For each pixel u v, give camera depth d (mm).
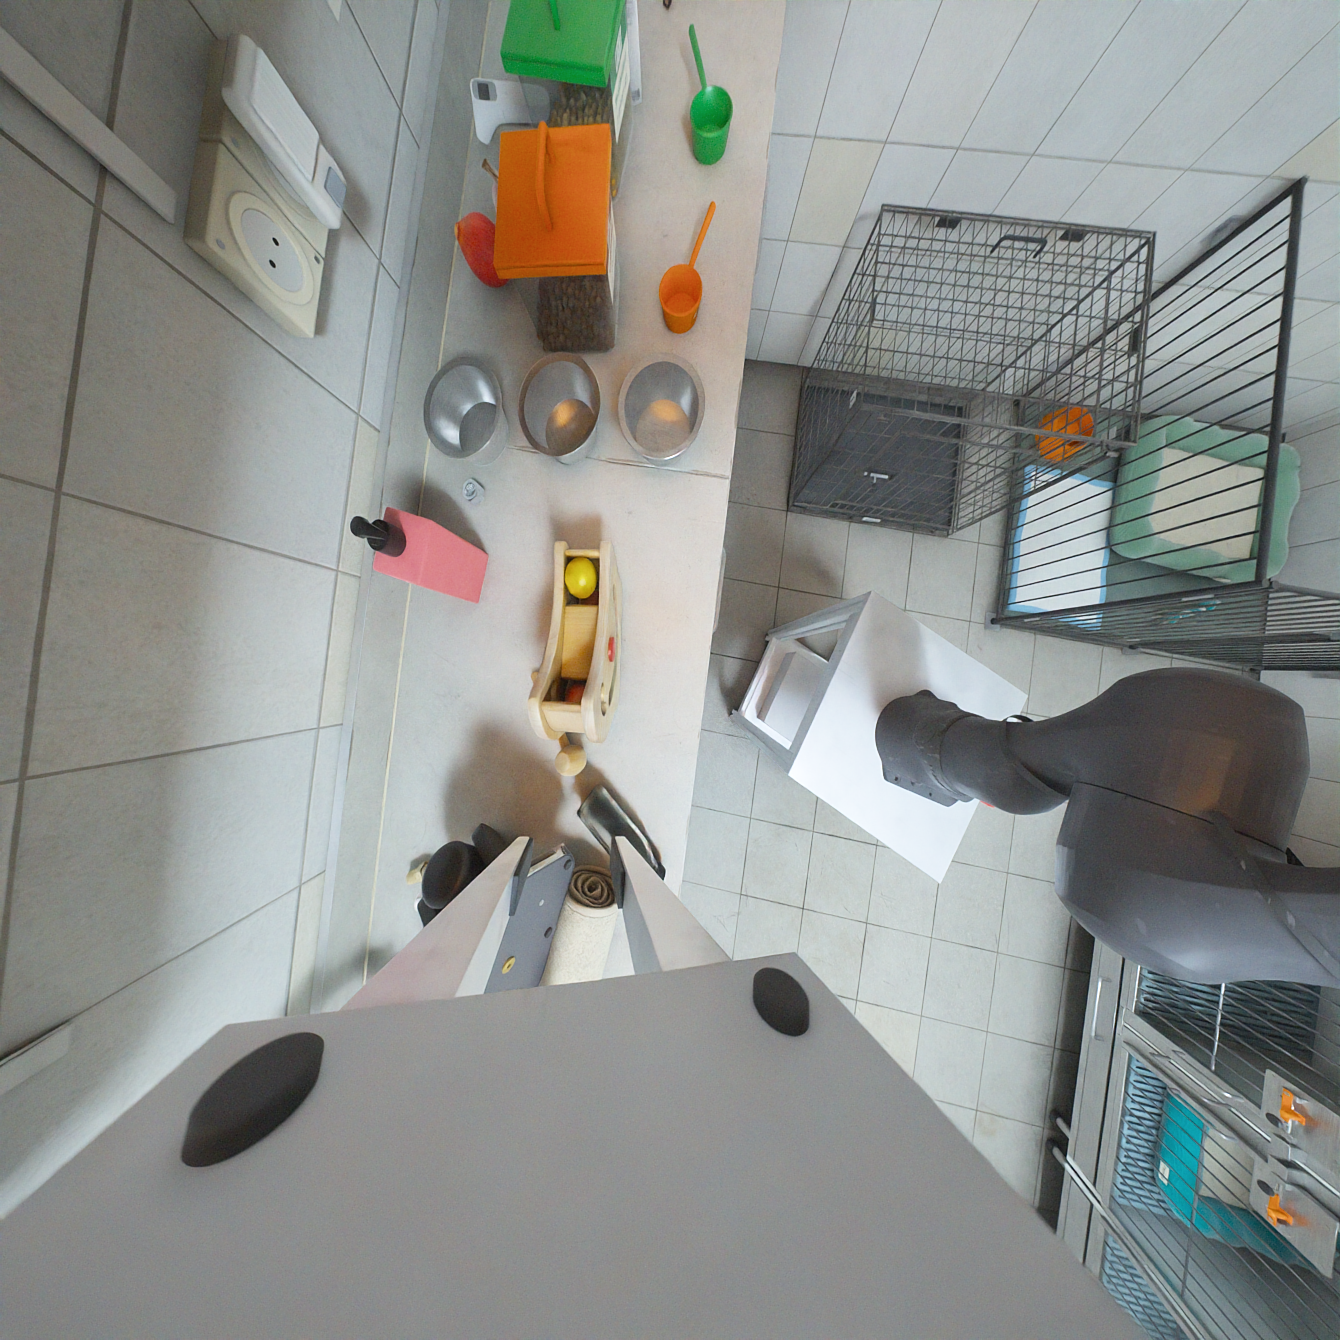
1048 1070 1257
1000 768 394
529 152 383
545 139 352
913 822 616
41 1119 250
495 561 516
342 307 393
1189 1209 967
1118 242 844
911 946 1303
